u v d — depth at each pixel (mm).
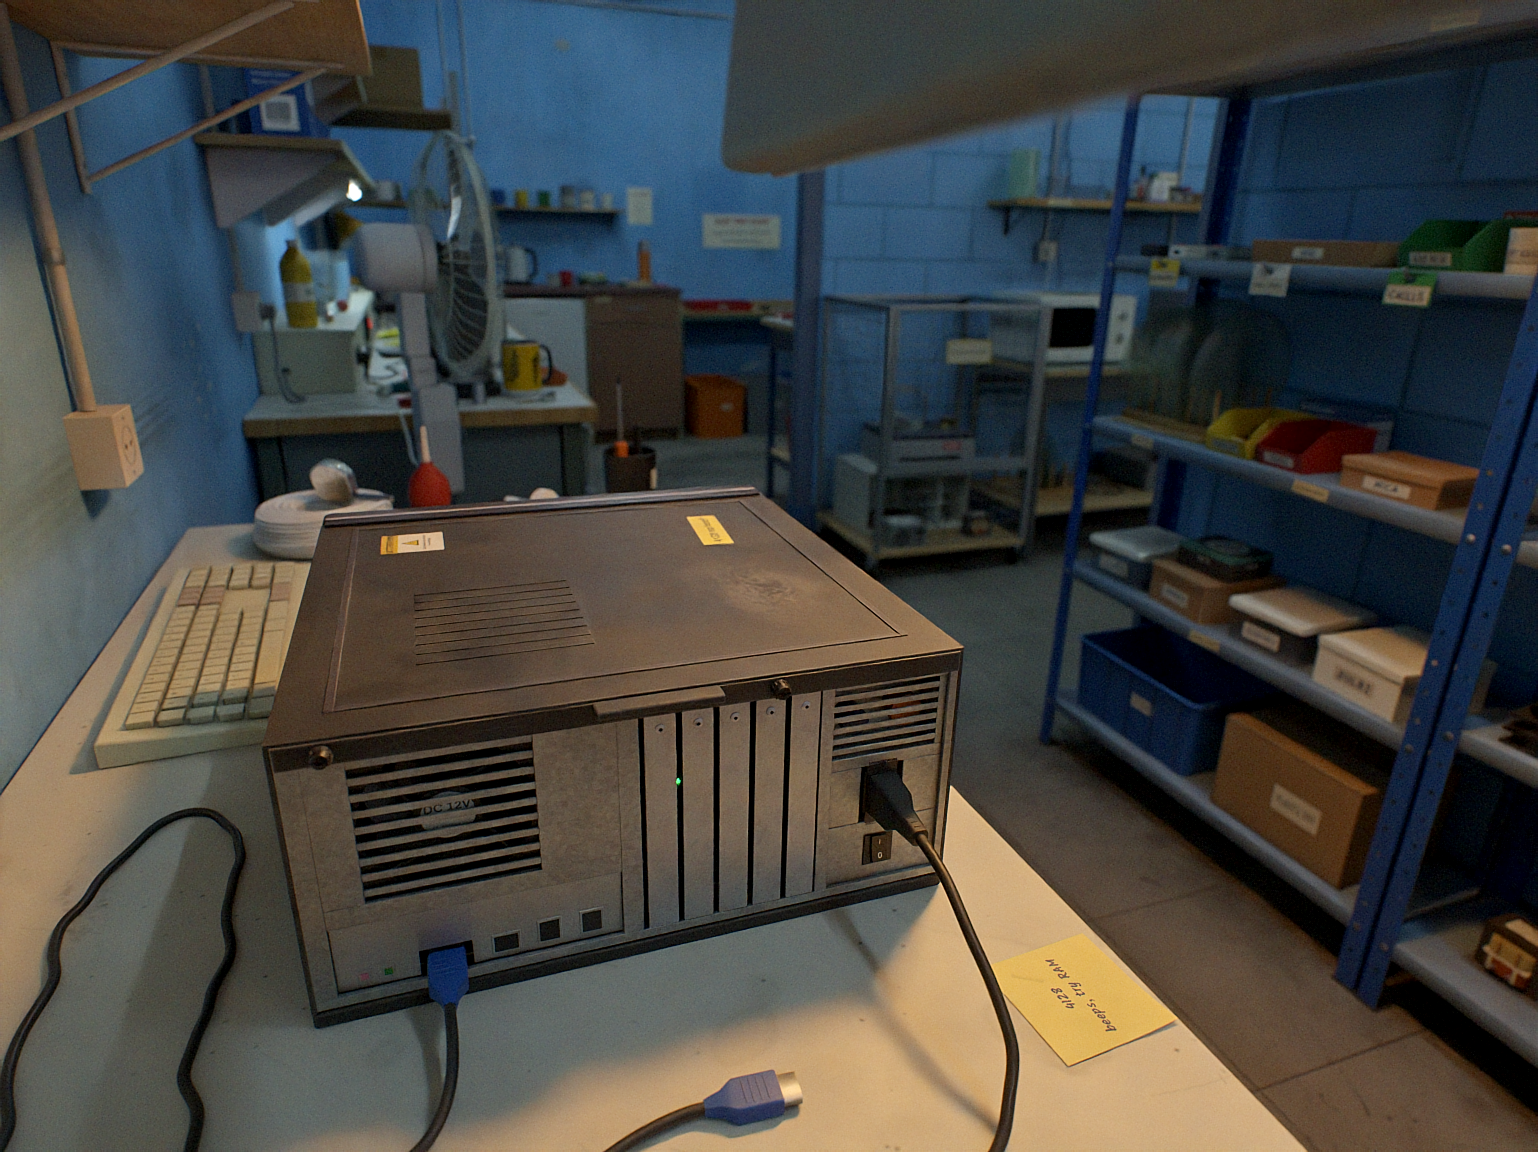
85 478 963
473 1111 461
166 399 1330
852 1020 519
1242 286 2105
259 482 1985
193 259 1592
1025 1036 511
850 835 592
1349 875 1686
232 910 592
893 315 3199
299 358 2109
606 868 533
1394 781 1533
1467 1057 1523
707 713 523
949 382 4024
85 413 965
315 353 2116
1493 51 1557
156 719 772
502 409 2007
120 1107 459
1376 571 1870
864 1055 497
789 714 605
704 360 6281
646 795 527
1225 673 2198
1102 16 93
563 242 5740
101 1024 506
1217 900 1873
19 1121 451
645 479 1438
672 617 602
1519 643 1634
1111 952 573
